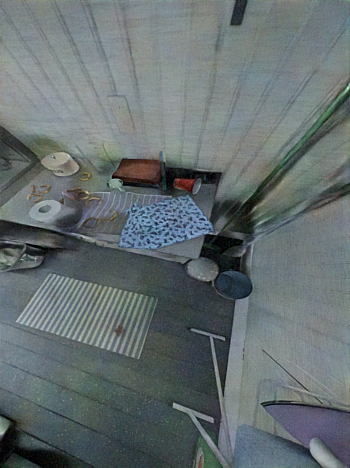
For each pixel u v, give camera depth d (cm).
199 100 37.0
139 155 60.7
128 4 25.4
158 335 104.0
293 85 30.7
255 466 25.4
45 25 30.0
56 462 78.4
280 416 27.3
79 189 58.4
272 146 44.5
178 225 47.3
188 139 48.4
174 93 36.7
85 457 78.7
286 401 29.9
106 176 62.3
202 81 33.2
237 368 84.5
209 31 26.3
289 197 65.8
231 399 80.7
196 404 86.1
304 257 66.3
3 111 53.8
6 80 42.6
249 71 30.1
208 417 82.2
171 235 45.6
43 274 131.7
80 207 52.1
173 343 101.3
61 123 53.4
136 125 47.6
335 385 41.6
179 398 87.8
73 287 123.6
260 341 75.4
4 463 76.3
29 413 88.2
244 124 40.2
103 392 90.9
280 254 82.7
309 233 68.0
